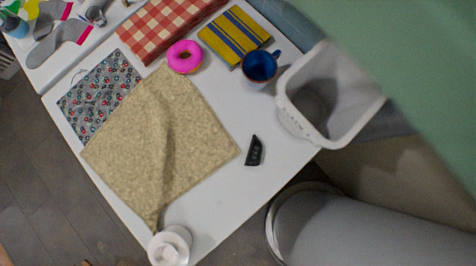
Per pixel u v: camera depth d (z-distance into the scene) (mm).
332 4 125
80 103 587
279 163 563
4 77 1594
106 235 1437
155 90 590
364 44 127
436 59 95
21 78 1646
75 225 1445
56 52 619
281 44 621
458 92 96
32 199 1472
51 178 1502
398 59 114
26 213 1453
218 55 597
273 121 582
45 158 1528
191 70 582
